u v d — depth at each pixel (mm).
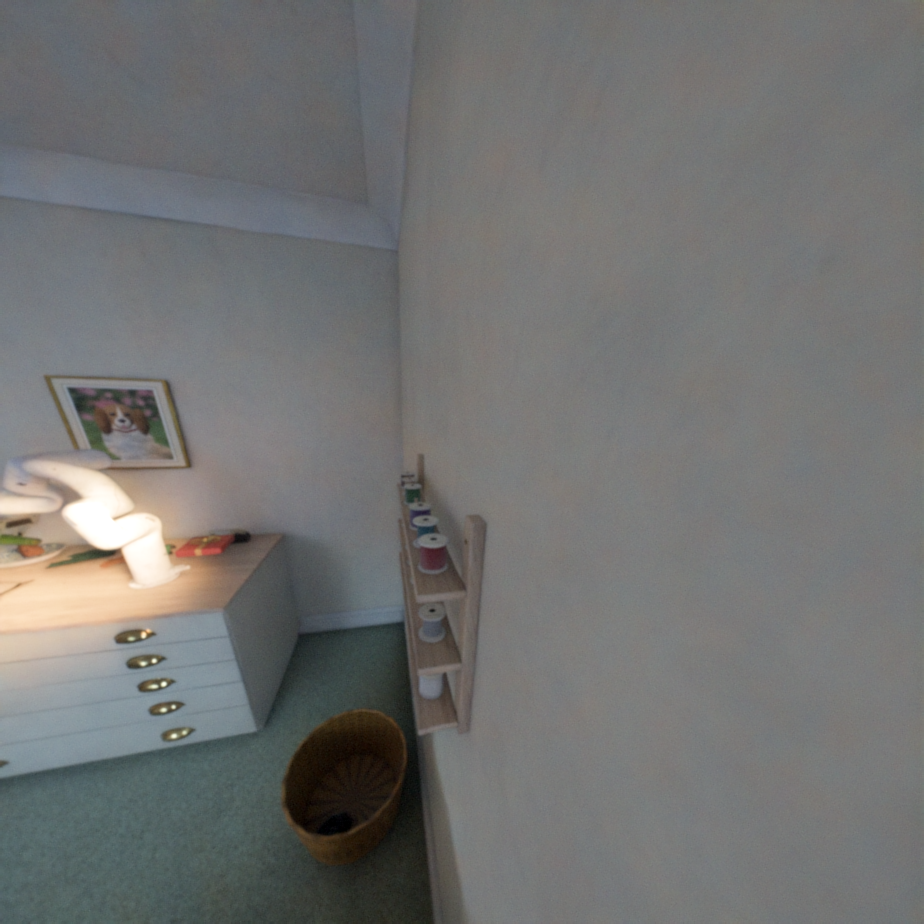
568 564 144
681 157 83
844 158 54
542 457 163
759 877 72
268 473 1378
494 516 241
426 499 662
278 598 1382
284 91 679
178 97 697
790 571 64
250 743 1140
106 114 742
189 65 631
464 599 293
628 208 101
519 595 201
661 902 100
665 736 96
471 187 262
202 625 924
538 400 165
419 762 1022
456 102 296
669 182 86
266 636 1234
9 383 1083
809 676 62
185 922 741
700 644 83
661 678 96
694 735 86
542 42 146
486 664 280
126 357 1127
